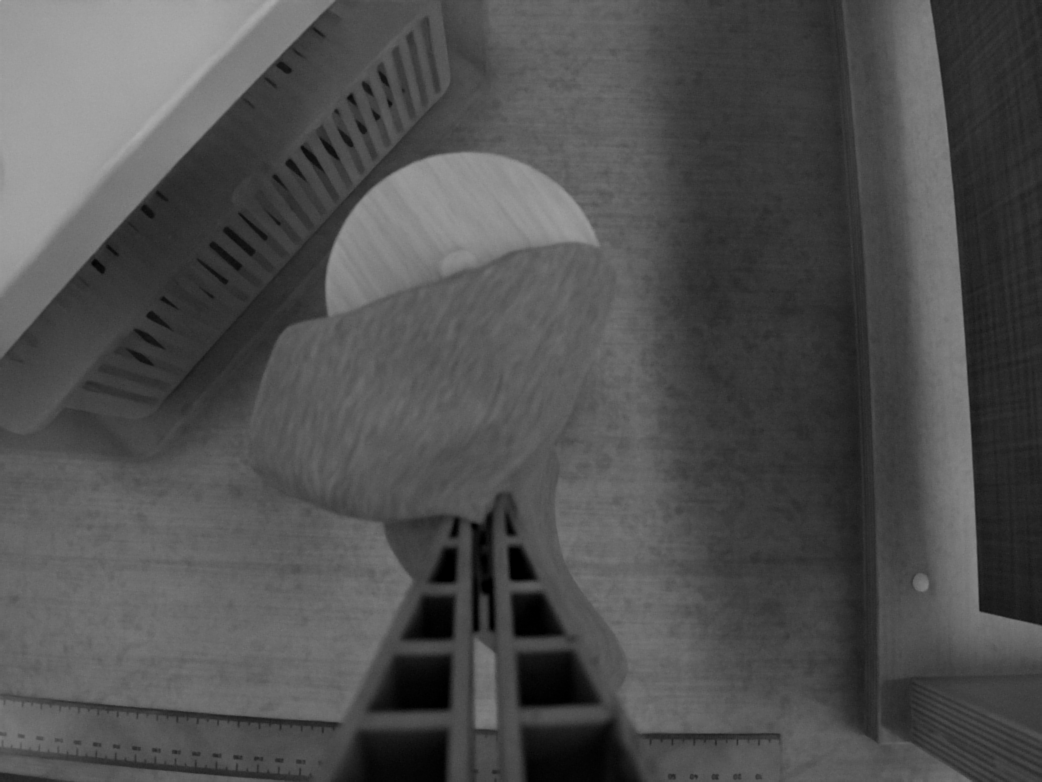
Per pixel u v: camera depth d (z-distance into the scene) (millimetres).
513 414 155
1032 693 278
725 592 336
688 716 328
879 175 350
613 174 368
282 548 343
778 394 349
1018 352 265
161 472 349
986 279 285
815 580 336
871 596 326
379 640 336
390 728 88
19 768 328
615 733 88
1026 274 260
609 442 347
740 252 360
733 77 375
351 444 157
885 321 339
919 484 327
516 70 378
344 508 152
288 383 163
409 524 182
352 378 157
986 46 283
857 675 329
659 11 382
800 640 332
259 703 332
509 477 145
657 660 332
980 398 288
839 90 372
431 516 172
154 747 328
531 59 378
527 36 381
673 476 344
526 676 104
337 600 339
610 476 345
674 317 356
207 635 337
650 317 356
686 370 352
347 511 153
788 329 354
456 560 128
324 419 158
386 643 103
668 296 358
